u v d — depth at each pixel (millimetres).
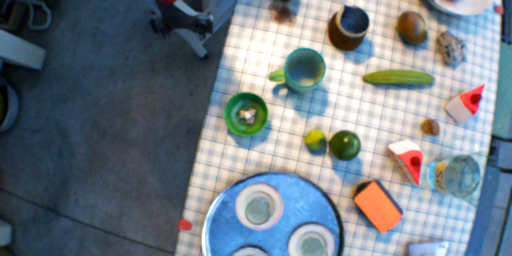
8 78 1629
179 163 1553
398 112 787
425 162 776
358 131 788
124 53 1600
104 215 1554
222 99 807
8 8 1627
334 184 783
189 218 793
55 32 1630
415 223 768
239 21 818
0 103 1527
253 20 816
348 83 796
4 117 1582
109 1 1624
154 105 1576
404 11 750
